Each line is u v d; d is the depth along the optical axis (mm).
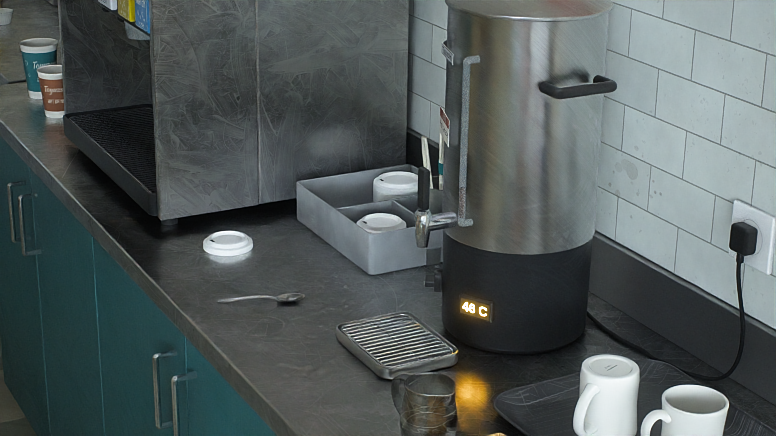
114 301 2703
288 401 2016
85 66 3060
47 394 3330
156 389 2414
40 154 3020
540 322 2141
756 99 1979
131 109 3122
